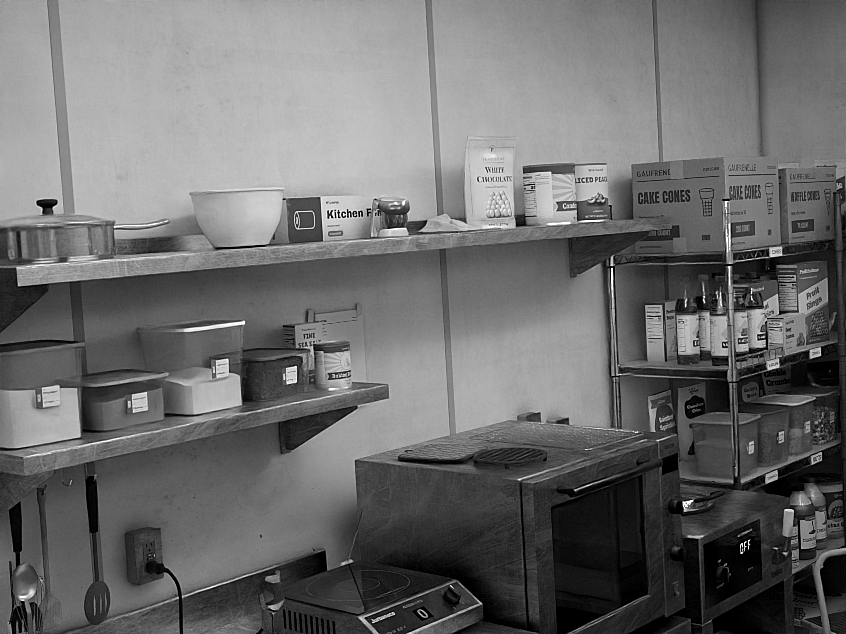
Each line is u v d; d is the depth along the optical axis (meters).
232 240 2.810
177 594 2.968
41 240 2.397
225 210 2.779
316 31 3.285
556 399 4.087
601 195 3.871
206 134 3.021
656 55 4.520
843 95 4.874
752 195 4.174
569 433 3.337
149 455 2.906
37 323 2.689
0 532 2.629
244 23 3.105
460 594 2.882
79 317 2.764
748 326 4.217
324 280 3.314
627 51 4.381
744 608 3.875
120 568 2.850
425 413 3.614
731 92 4.934
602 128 4.271
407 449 3.334
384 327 3.485
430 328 3.627
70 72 2.743
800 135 5.005
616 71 4.331
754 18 5.069
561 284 4.102
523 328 3.953
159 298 2.923
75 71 2.753
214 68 3.037
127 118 2.854
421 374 3.600
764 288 4.430
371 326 3.446
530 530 2.882
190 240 2.982
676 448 3.335
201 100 3.009
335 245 2.885
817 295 4.570
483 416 3.810
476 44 3.770
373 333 3.453
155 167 2.912
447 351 3.682
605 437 3.260
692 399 4.461
